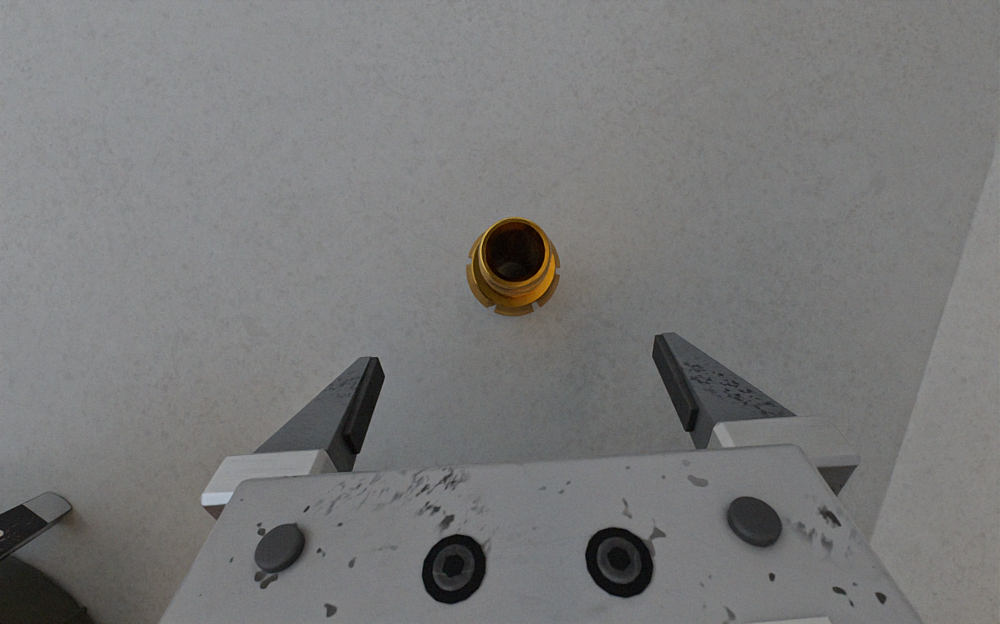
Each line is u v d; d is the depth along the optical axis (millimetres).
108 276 194
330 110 195
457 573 52
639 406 195
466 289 195
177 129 195
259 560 54
